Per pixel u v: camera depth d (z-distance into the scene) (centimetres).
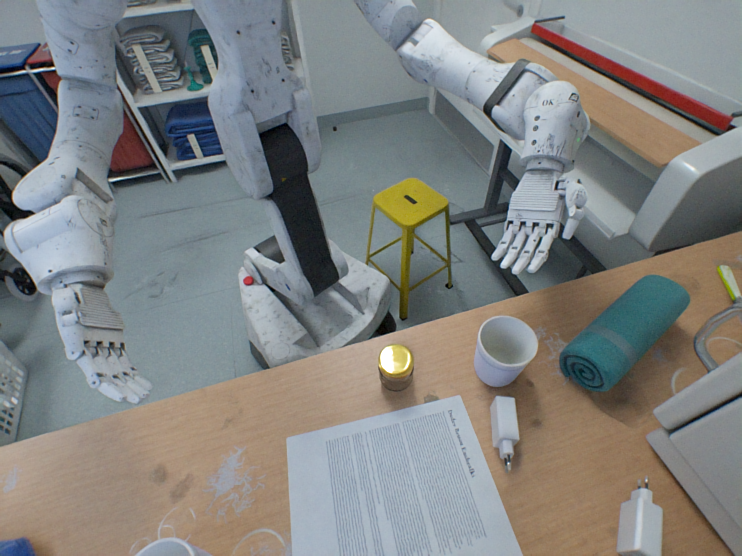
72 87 66.9
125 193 251.4
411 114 311.3
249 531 46.9
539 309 67.6
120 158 239.7
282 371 61.5
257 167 83.3
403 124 300.3
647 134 95.3
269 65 72.5
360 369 61.1
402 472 50.6
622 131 98.1
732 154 82.3
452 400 56.9
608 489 48.3
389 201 146.8
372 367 61.3
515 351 58.2
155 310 183.3
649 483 48.6
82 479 51.7
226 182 255.3
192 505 49.0
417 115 309.7
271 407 57.5
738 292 66.6
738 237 77.7
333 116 298.3
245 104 74.2
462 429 54.0
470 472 50.3
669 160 88.2
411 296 182.6
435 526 46.3
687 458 44.6
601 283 71.1
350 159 268.4
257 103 75.9
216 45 70.8
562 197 53.1
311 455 52.5
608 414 54.7
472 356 61.9
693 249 76.0
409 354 55.9
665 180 89.6
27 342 173.7
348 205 232.7
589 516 46.5
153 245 215.2
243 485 50.4
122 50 225.0
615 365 51.7
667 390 56.7
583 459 50.8
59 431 56.3
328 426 55.2
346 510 47.9
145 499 49.7
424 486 49.4
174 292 190.6
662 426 48.3
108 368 43.6
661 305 57.6
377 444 53.1
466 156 264.8
